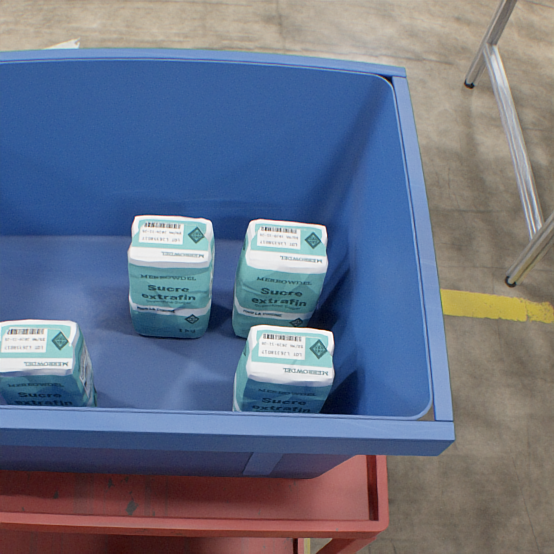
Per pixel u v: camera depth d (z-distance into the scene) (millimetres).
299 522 822
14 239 918
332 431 562
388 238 686
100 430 546
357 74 685
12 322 692
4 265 906
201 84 698
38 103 709
